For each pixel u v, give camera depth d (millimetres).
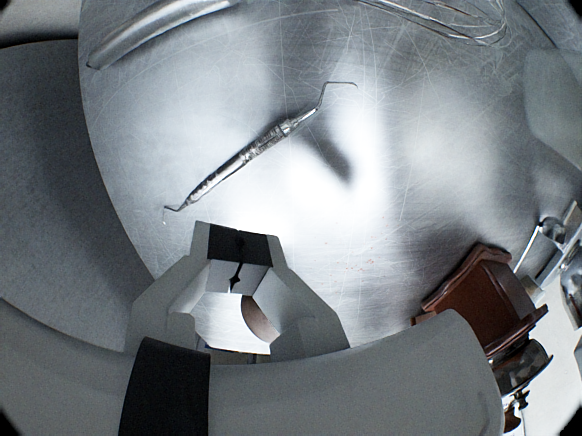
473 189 129
